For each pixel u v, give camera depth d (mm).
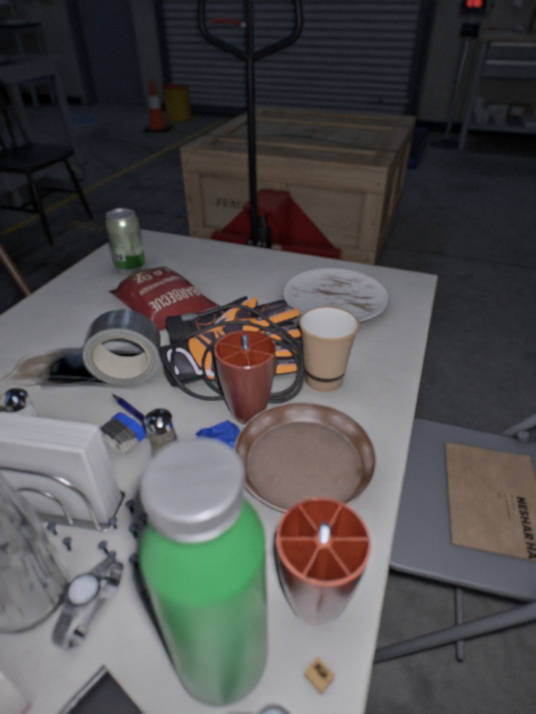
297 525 433
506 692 1031
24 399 585
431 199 3397
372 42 4647
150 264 1037
